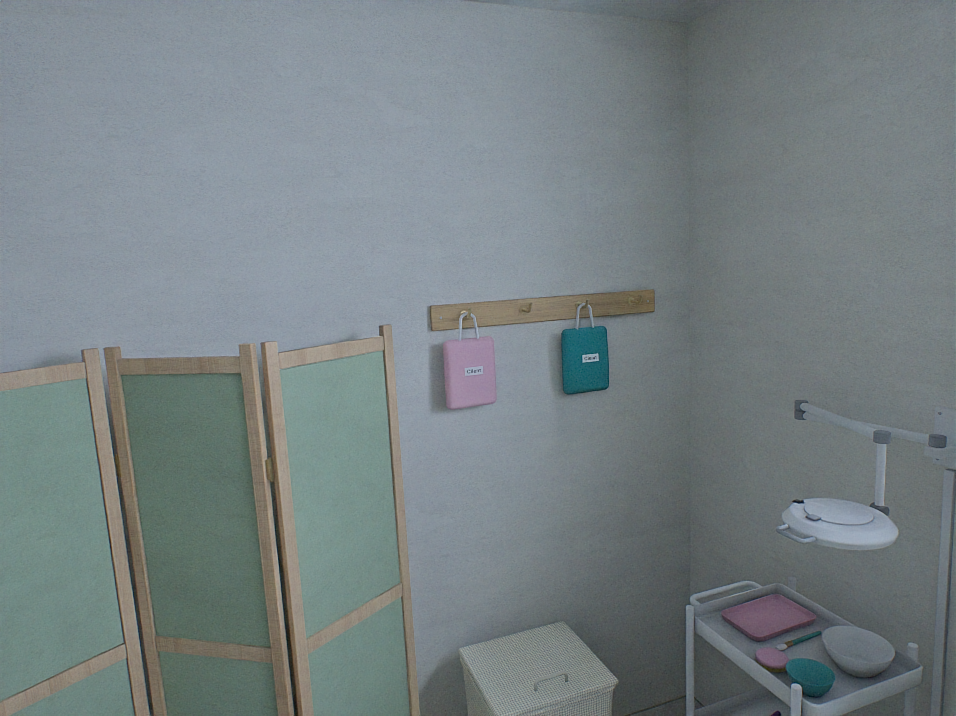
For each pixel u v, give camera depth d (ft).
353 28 5.792
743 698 6.005
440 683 6.895
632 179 6.982
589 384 6.808
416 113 6.080
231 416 4.947
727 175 6.657
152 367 5.023
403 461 6.449
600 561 7.436
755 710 5.946
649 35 6.845
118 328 5.421
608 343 7.123
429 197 6.220
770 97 6.026
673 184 7.172
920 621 5.120
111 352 5.083
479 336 6.575
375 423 5.800
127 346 5.460
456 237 6.364
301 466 5.169
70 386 4.963
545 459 7.019
